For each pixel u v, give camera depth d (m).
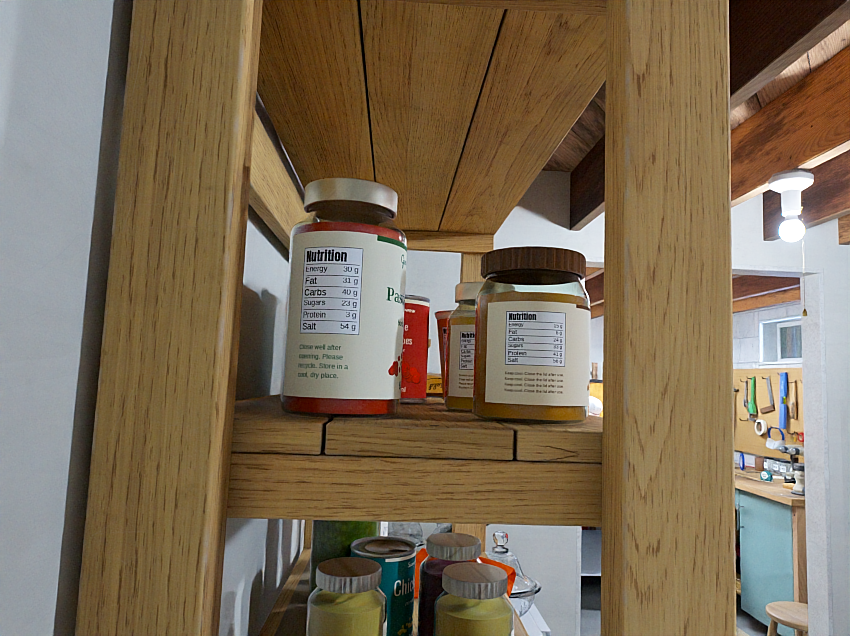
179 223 0.330
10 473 0.266
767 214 2.504
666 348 0.340
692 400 0.338
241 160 0.348
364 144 0.764
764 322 4.660
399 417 0.439
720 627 0.327
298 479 0.357
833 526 2.426
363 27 0.507
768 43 1.167
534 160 0.797
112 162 0.347
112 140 0.346
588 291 4.803
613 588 0.340
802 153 1.667
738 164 1.982
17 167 0.262
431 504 0.360
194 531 0.315
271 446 0.359
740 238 2.520
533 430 0.371
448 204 1.013
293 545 1.089
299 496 0.356
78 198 0.312
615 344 0.353
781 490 3.601
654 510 0.330
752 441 4.687
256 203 0.615
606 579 0.351
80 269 0.317
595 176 2.176
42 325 0.285
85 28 0.312
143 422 0.318
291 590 0.916
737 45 1.276
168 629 0.309
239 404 0.492
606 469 0.359
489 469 0.365
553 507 0.365
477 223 1.129
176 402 0.320
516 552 2.339
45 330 0.288
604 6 0.406
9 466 0.265
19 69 0.260
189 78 0.338
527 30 0.502
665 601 0.326
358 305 0.400
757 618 3.673
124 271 0.325
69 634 0.322
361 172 0.870
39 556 0.291
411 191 0.950
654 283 0.343
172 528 0.314
